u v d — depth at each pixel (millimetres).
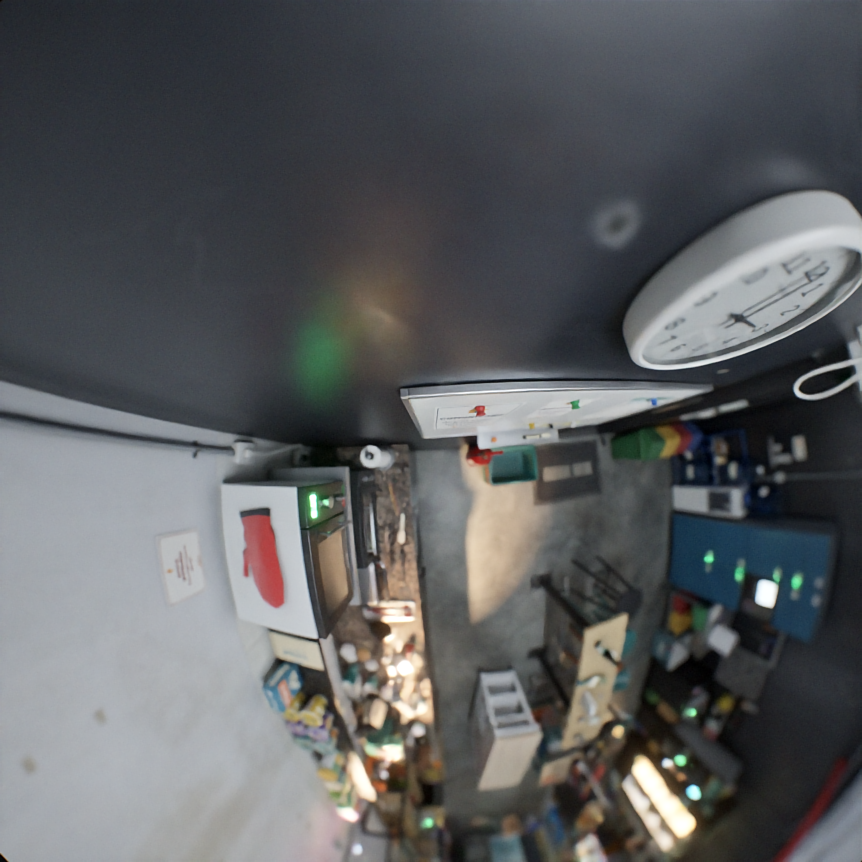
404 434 917
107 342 85
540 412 578
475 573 1934
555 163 58
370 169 63
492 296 159
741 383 615
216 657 318
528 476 1783
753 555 766
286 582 469
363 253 111
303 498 511
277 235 84
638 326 148
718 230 51
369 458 949
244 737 230
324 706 485
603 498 2032
